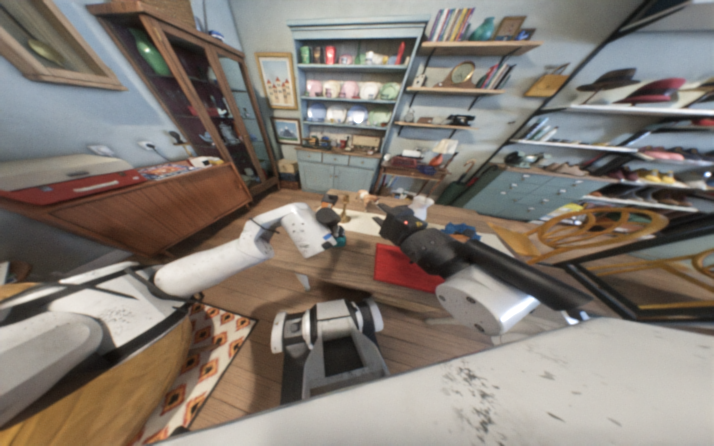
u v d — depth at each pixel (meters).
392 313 0.927
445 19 1.015
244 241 0.205
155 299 0.175
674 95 1.123
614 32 0.985
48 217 0.611
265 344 0.765
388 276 0.466
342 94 1.457
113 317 0.146
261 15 1.298
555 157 1.584
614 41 1.015
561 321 0.158
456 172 1.953
